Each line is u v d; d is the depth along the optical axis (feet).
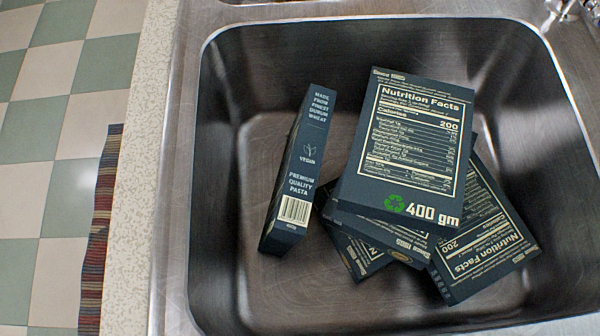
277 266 1.809
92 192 4.590
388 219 1.502
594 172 1.307
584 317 1.084
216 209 1.588
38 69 5.443
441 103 1.621
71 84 5.288
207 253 1.411
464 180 1.476
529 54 1.653
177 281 1.175
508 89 1.847
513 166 1.846
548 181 1.581
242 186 1.965
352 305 1.727
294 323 1.699
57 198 4.568
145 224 1.260
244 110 2.051
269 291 1.762
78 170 4.718
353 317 1.704
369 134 1.568
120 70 5.352
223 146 1.798
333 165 2.017
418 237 1.506
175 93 1.455
